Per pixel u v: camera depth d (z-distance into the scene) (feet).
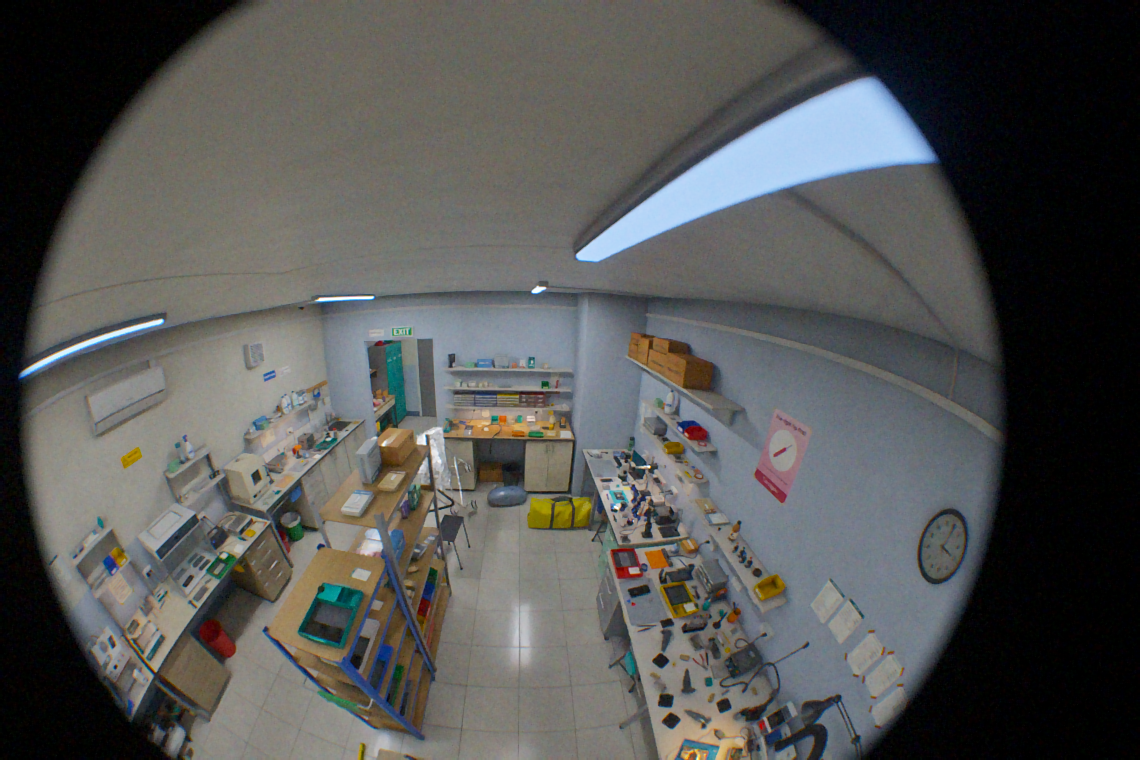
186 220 0.612
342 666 2.407
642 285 5.883
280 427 10.781
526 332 13.766
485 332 13.793
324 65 0.242
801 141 0.226
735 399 6.061
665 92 0.373
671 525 8.157
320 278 3.821
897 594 1.082
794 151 0.269
